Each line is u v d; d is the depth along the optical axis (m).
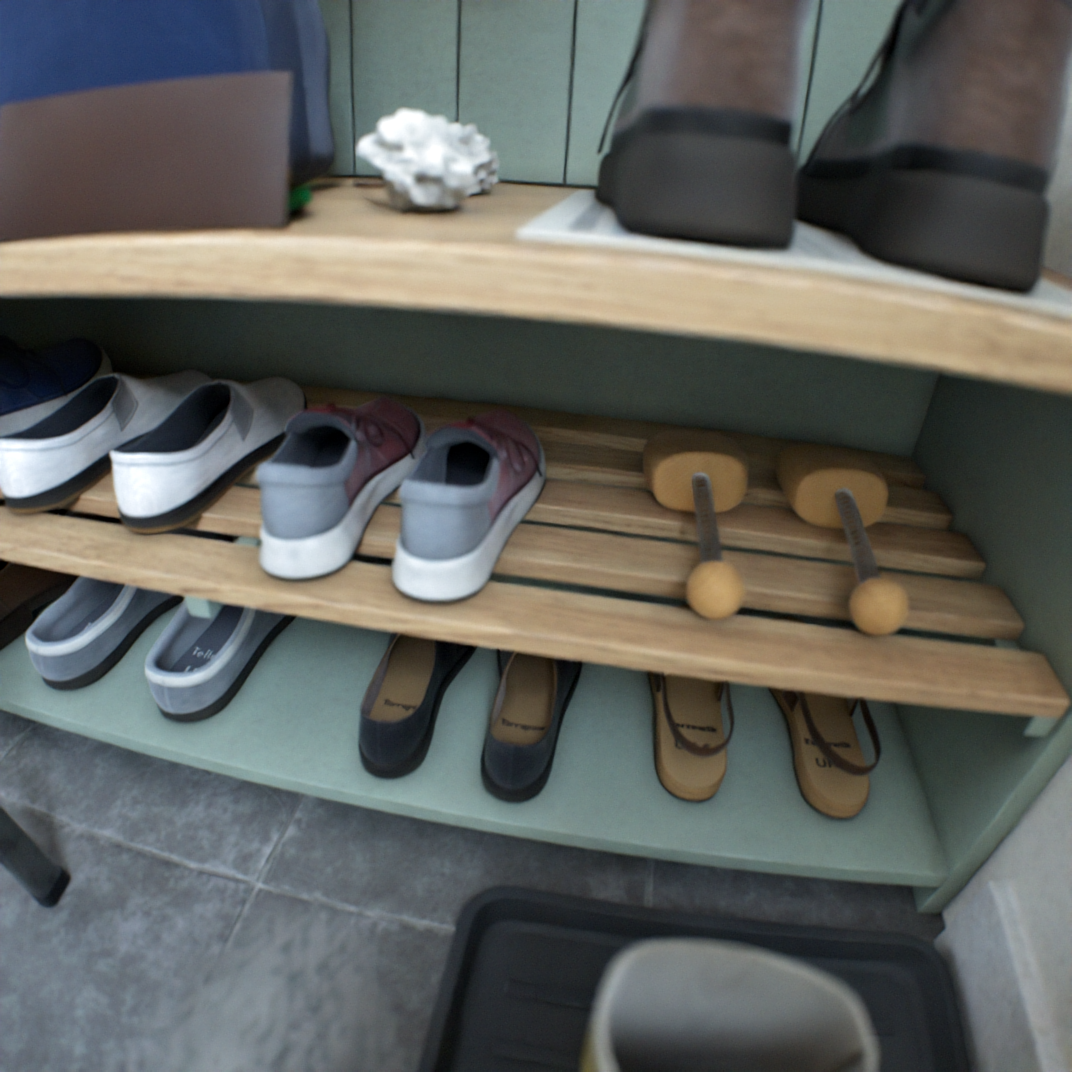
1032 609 0.406
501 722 0.538
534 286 0.254
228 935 0.440
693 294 0.246
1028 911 0.371
